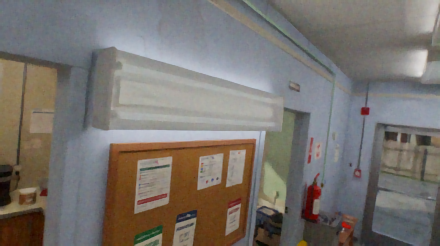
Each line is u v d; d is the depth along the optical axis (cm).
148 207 96.2
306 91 227.9
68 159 71.8
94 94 77.0
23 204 204.8
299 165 243.8
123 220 88.1
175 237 109.6
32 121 244.8
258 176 166.7
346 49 234.2
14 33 59.1
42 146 253.9
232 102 128.7
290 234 246.0
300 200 242.8
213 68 120.8
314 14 166.3
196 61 111.1
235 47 133.4
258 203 501.3
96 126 74.4
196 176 116.8
